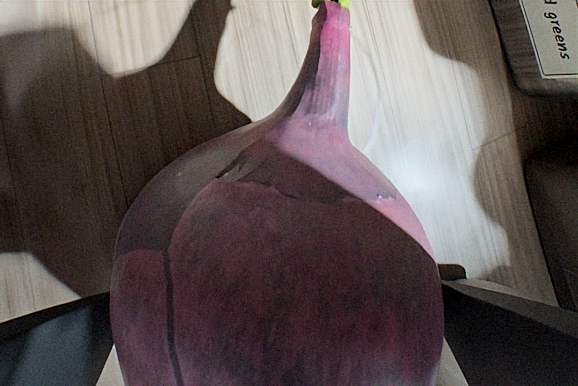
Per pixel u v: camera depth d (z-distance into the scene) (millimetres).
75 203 109
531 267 142
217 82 127
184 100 123
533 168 144
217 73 127
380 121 138
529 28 141
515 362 55
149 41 124
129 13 124
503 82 156
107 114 116
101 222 109
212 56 128
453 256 135
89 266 106
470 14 158
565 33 127
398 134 139
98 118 116
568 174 130
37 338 57
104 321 75
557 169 135
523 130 154
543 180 140
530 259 143
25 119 110
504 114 153
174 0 129
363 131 136
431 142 142
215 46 129
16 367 53
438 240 135
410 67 146
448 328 74
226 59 129
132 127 118
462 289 70
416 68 146
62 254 105
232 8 133
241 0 134
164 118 121
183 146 120
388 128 138
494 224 142
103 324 74
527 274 141
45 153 109
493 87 154
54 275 103
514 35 149
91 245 107
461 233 137
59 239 105
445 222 137
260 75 131
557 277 139
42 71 114
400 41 147
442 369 106
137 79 121
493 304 59
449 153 143
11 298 99
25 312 99
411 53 147
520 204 146
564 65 130
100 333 73
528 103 157
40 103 112
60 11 119
